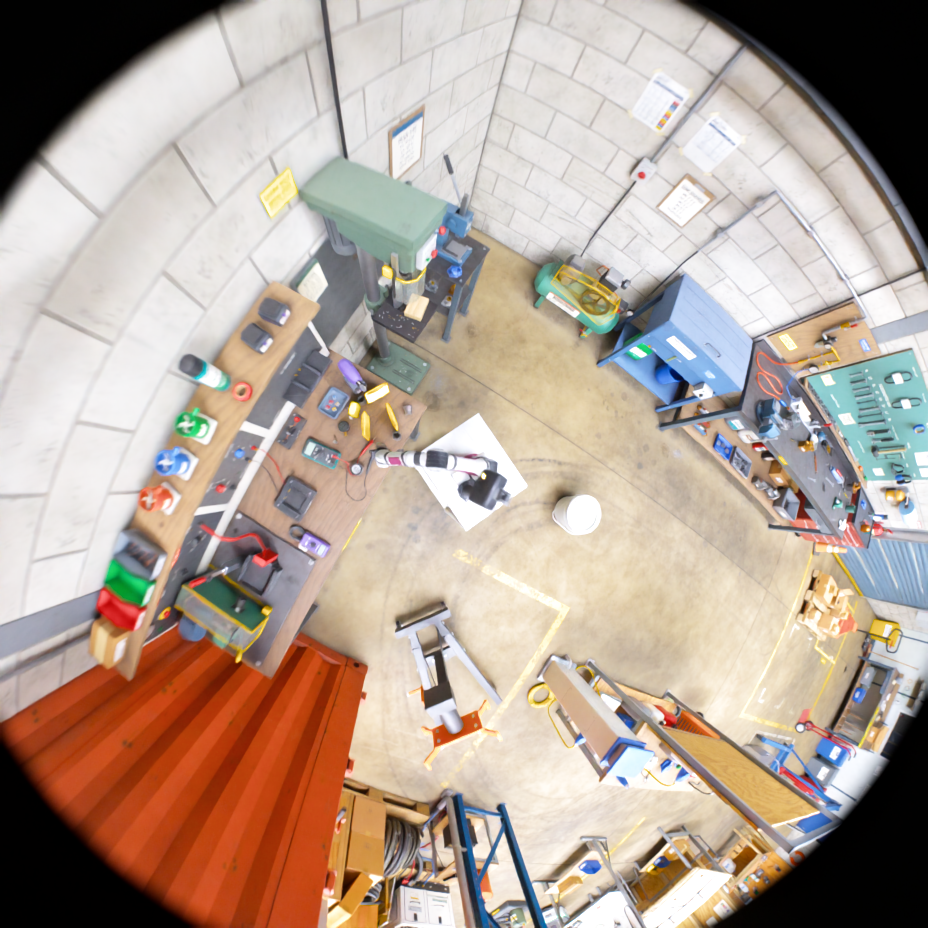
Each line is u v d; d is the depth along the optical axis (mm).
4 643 389
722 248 1458
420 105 924
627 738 1461
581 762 2458
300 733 1343
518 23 822
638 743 1435
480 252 1686
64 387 455
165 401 808
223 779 840
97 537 722
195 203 523
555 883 2164
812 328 1404
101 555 760
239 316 929
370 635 2268
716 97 738
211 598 1166
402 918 1527
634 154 1273
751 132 779
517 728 2387
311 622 2213
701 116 870
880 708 2400
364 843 1593
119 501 776
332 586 2248
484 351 2472
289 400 1261
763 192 998
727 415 1938
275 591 1365
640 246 1838
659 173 1294
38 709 501
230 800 765
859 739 2592
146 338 627
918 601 2100
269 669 1351
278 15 288
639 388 2657
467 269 1670
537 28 819
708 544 2715
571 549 2505
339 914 987
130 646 818
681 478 2687
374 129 848
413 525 2346
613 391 2616
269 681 1573
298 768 1111
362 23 441
